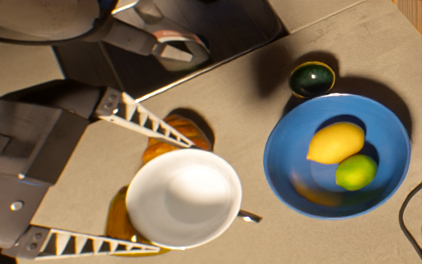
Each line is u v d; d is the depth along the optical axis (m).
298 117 0.700
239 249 0.654
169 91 0.771
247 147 0.726
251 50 0.812
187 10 1.075
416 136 0.737
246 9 1.077
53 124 0.259
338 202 0.669
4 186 0.313
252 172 0.707
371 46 0.816
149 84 0.983
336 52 0.810
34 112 0.263
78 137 0.275
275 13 0.848
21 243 0.330
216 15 1.069
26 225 0.324
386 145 0.708
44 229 0.339
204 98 0.765
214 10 1.076
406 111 0.757
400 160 0.675
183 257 0.648
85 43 0.950
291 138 0.701
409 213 0.680
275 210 0.680
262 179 0.702
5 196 0.313
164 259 0.647
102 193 0.690
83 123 0.277
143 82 0.985
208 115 0.751
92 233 0.663
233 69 0.792
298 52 0.809
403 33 0.830
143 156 0.678
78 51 0.888
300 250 0.654
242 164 0.713
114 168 0.708
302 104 0.695
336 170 0.669
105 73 0.949
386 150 0.706
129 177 0.702
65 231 0.351
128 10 1.074
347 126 0.684
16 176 0.247
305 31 0.830
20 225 0.320
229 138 0.733
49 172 0.261
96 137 0.732
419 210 0.682
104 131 0.736
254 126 0.743
